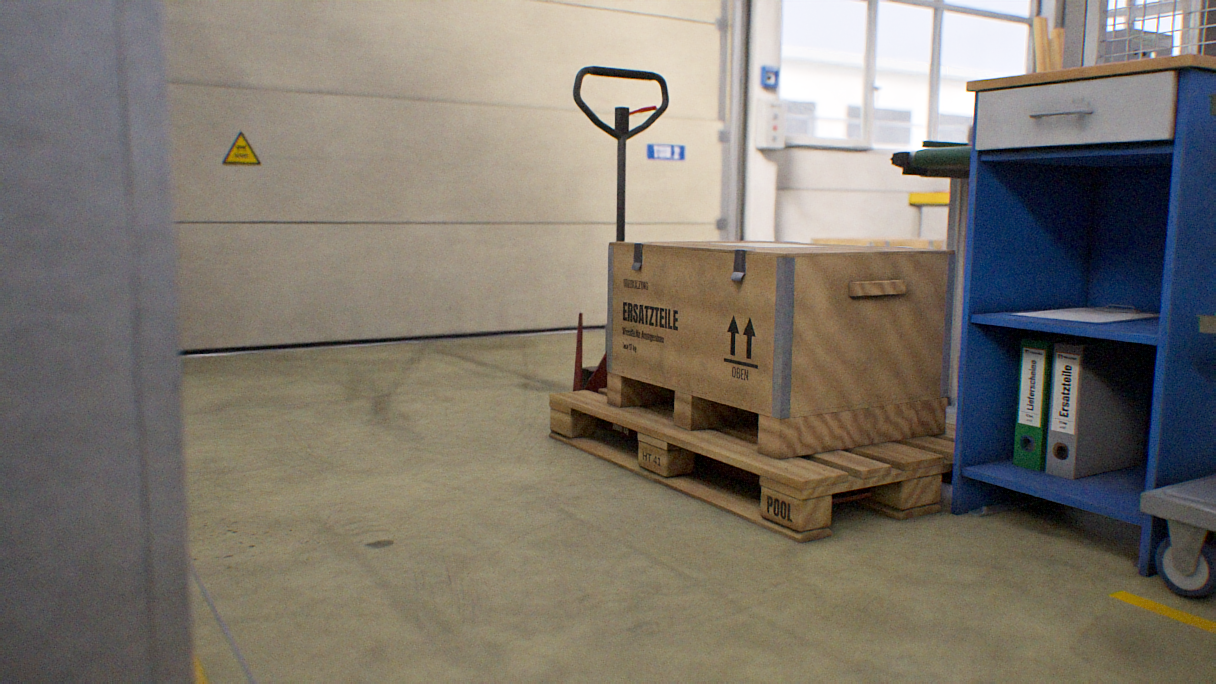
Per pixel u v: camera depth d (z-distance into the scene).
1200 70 1.925
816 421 2.448
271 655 1.645
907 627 1.783
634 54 6.055
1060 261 2.545
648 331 2.848
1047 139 2.157
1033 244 2.479
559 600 1.889
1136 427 2.445
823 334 2.426
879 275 2.503
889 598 1.916
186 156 4.759
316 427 3.345
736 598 1.908
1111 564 2.115
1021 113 2.208
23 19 0.896
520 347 5.324
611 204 6.036
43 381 0.938
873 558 2.137
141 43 0.945
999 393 2.478
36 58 0.905
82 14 0.920
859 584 1.986
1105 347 2.337
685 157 6.280
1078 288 2.599
